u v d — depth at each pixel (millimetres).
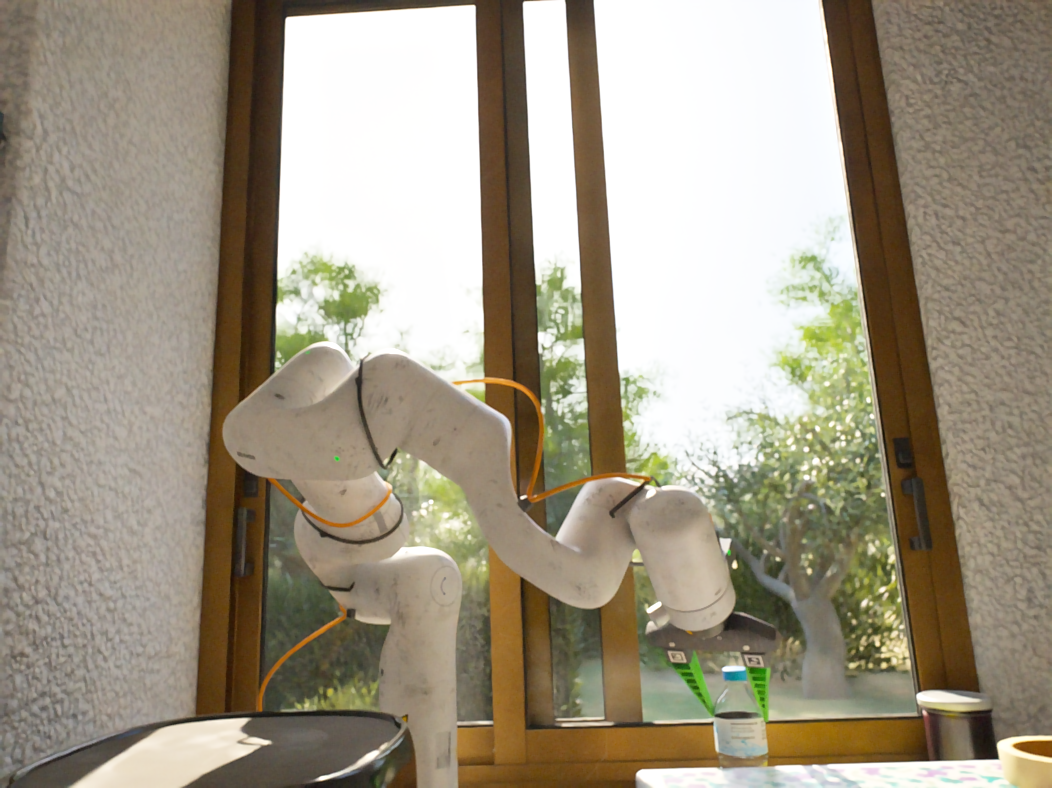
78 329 861
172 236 1089
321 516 902
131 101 996
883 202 1204
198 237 1170
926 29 1243
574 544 718
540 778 1048
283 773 499
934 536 1092
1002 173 1184
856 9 1279
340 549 918
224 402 1184
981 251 1159
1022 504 1077
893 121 1225
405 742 584
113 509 909
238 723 672
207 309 1191
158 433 1025
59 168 841
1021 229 1163
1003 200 1174
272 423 733
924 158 1195
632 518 728
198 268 1164
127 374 957
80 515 848
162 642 1008
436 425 744
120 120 968
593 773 1046
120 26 979
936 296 1147
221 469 1162
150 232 1029
